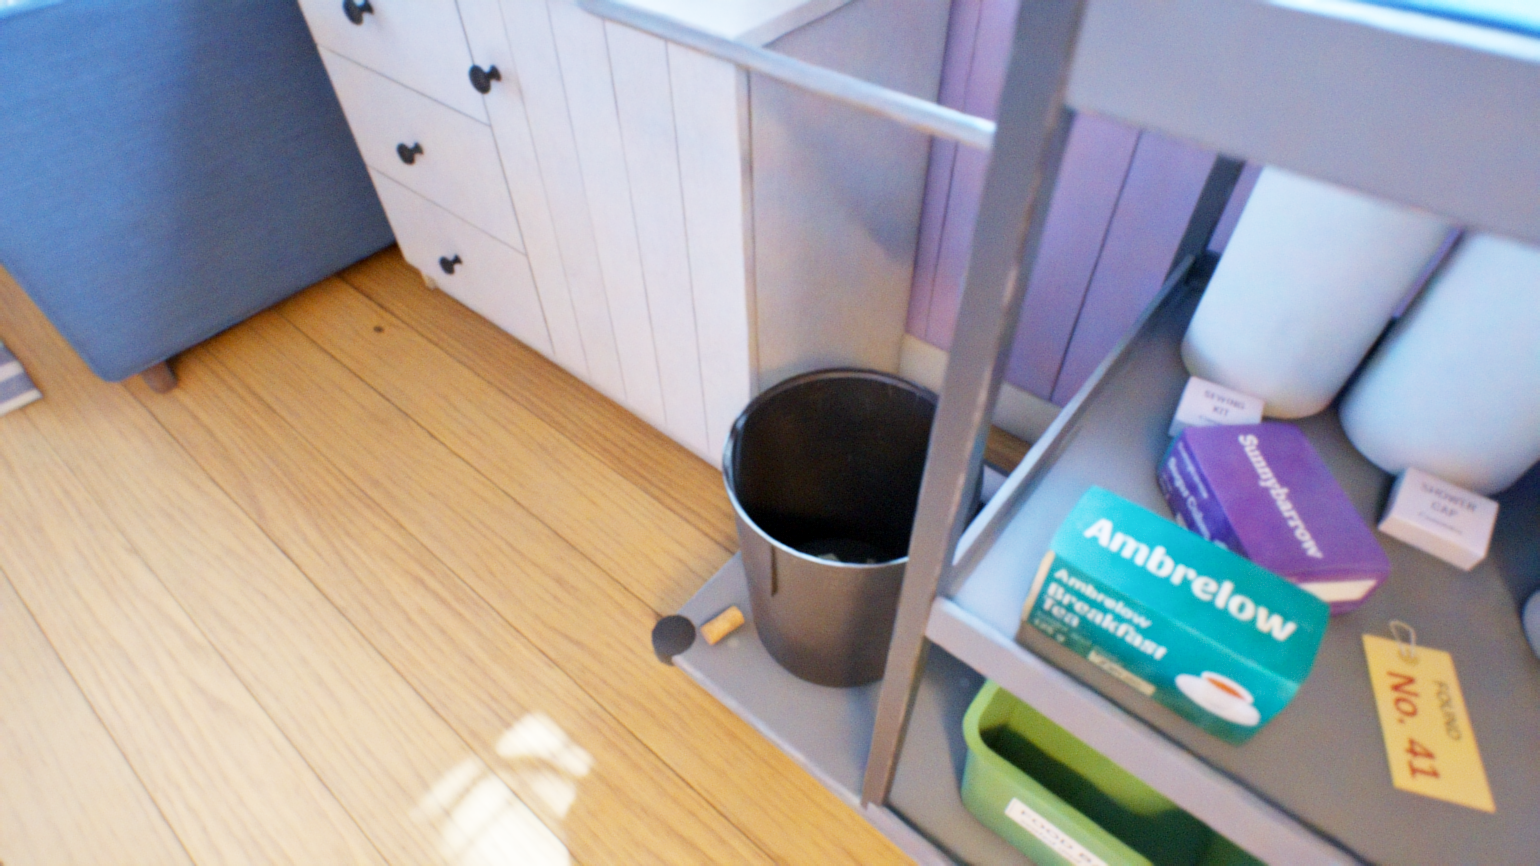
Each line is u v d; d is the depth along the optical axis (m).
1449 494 0.556
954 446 0.388
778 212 0.882
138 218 1.226
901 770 0.808
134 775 0.958
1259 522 0.498
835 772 0.808
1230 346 0.617
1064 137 0.278
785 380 0.807
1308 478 0.522
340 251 1.501
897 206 1.102
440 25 0.993
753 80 0.749
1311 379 0.599
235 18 1.204
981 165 1.074
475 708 1.009
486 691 1.024
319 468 1.283
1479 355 0.511
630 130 0.871
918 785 0.798
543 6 0.845
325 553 1.171
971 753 0.689
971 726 0.666
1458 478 0.565
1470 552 0.526
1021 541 0.555
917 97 1.005
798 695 0.863
